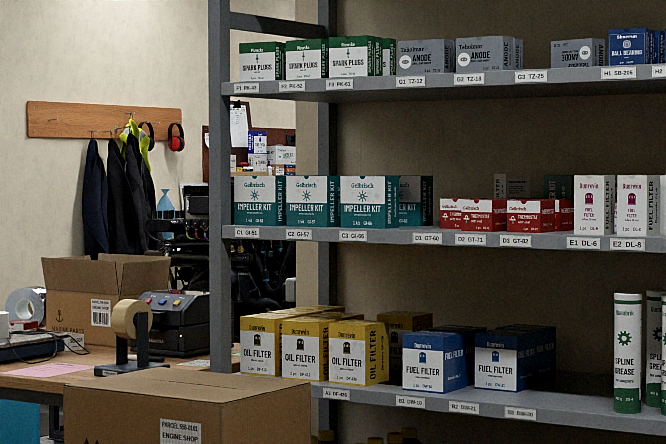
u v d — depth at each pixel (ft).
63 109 26.998
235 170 31.015
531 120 10.832
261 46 10.380
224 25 10.465
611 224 9.045
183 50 30.146
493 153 11.023
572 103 10.639
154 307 12.106
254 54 10.413
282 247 21.209
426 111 11.344
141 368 10.857
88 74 27.653
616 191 9.369
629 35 8.797
